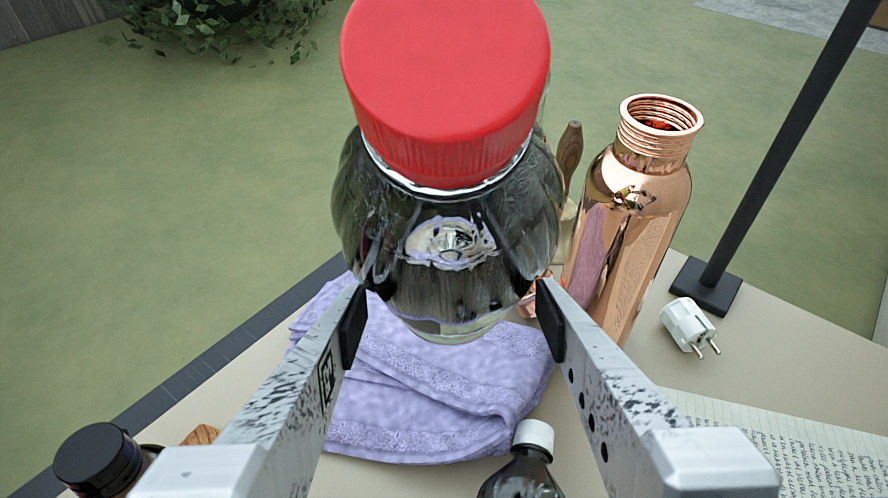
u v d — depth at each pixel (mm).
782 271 1810
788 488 409
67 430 1322
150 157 2175
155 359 1479
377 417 419
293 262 1768
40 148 2197
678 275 556
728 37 3290
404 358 447
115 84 2611
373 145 79
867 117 2608
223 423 434
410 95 68
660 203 332
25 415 1347
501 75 69
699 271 561
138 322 1569
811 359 498
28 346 1497
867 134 2490
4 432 1313
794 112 404
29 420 1338
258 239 1843
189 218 1911
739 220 481
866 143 2431
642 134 314
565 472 413
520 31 71
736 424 447
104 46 2918
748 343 509
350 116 2461
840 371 489
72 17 3029
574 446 429
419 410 426
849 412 459
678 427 82
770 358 497
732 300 534
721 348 504
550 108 2574
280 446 83
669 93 2726
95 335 1531
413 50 70
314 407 104
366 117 70
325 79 2719
